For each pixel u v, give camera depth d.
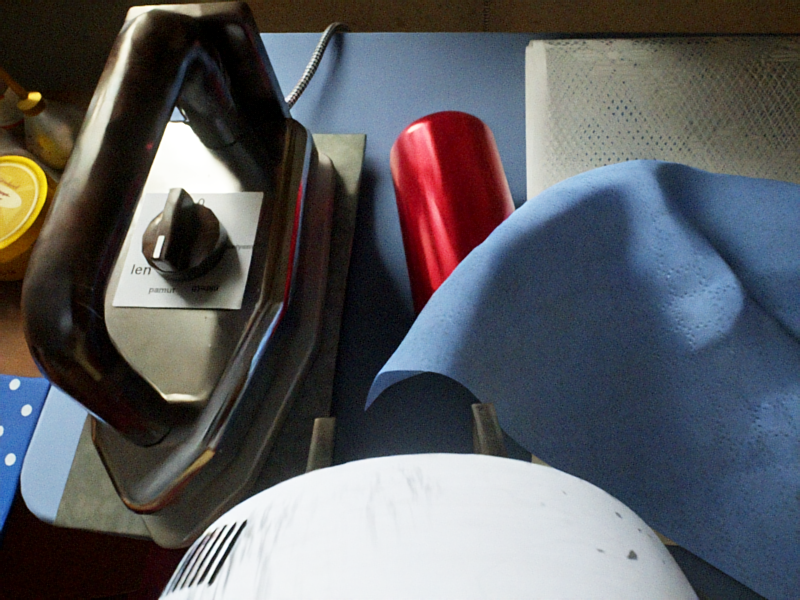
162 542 0.239
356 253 0.315
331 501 0.065
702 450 0.247
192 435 0.220
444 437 0.267
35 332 0.164
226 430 0.227
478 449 0.095
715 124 0.306
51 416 0.294
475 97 0.354
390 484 0.066
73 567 0.446
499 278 0.215
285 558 0.059
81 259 0.169
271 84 0.275
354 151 0.333
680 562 0.234
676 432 0.252
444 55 0.372
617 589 0.055
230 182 0.270
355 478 0.069
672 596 0.059
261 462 0.255
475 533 0.058
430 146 0.268
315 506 0.065
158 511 0.219
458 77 0.363
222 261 0.250
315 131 0.357
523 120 0.342
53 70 0.686
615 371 0.262
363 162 0.342
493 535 0.058
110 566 0.495
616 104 0.320
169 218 0.234
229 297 0.242
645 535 0.067
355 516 0.062
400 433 0.270
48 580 0.419
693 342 0.251
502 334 0.216
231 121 0.271
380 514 0.062
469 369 0.200
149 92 0.200
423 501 0.063
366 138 0.338
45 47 0.651
